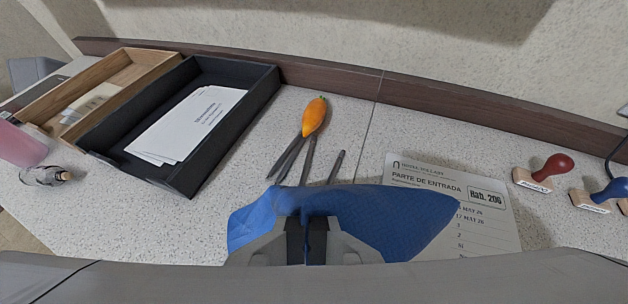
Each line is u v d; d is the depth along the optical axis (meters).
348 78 0.399
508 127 0.364
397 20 0.314
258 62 0.418
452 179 0.301
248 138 0.356
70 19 0.533
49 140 0.359
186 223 0.261
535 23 0.250
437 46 0.325
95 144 0.309
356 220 0.093
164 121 0.372
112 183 0.297
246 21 0.396
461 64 0.334
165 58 0.486
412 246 0.089
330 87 0.431
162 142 0.335
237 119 0.337
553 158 0.249
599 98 0.286
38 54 1.255
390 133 0.364
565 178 0.305
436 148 0.343
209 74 0.483
